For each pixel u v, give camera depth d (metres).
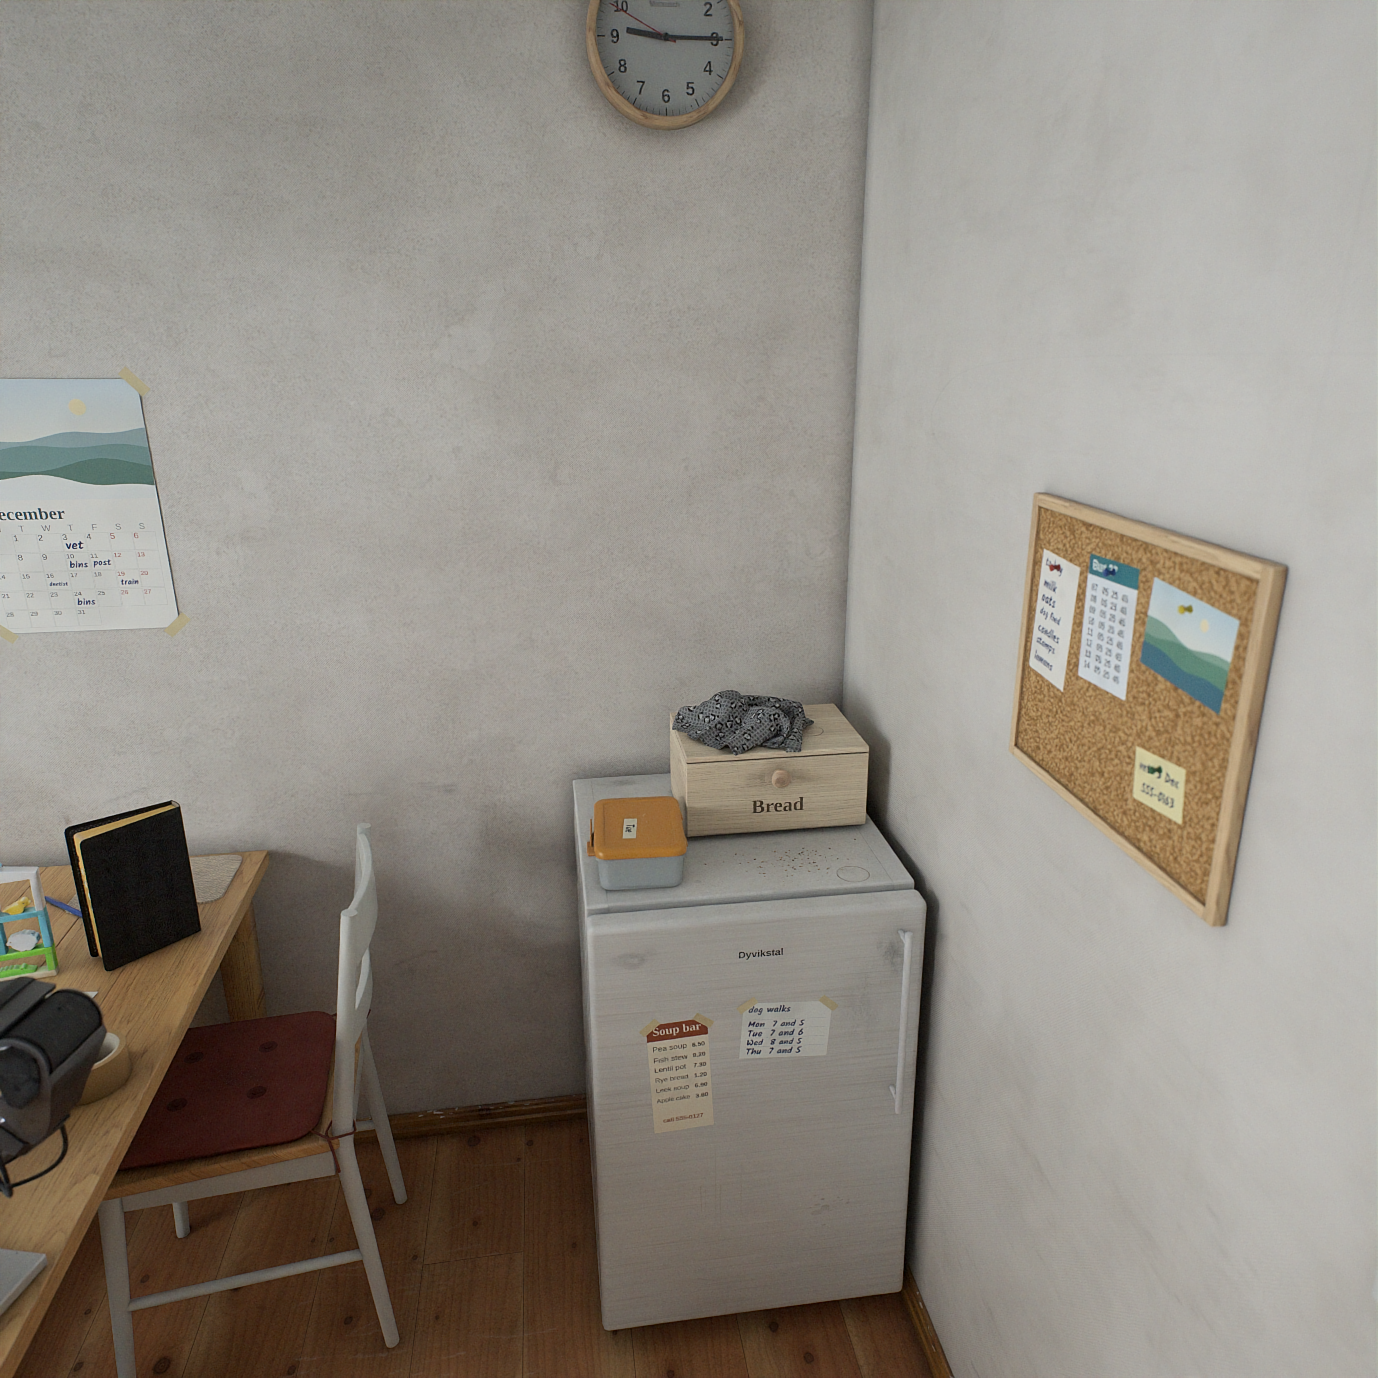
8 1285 1.166
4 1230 1.255
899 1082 1.769
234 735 2.078
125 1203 1.736
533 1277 2.062
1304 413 0.867
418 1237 2.155
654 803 1.894
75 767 2.054
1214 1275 1.057
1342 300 0.824
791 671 2.202
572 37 1.789
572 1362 1.897
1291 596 0.891
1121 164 1.110
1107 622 1.156
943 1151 1.788
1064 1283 1.378
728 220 1.911
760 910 1.695
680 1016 1.718
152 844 1.754
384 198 1.823
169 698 2.038
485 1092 2.419
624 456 2.015
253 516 1.955
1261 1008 0.959
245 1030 2.005
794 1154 1.839
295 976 2.259
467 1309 1.999
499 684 2.121
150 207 1.781
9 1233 1.251
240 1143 1.746
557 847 2.253
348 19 1.738
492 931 2.293
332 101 1.770
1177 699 1.038
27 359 1.826
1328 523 0.847
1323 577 0.854
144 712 2.039
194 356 1.859
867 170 1.910
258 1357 1.919
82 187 1.759
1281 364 0.890
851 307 1.989
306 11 1.727
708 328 1.964
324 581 2.009
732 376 1.997
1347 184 0.815
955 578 1.596
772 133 1.878
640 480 2.034
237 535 1.961
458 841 2.216
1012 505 1.394
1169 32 1.024
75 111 1.727
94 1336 1.968
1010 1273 1.545
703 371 1.987
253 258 1.824
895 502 1.845
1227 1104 1.017
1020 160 1.330
